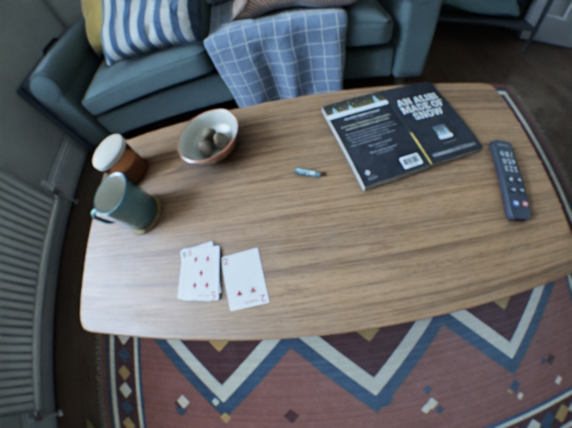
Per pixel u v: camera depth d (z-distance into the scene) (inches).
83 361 30.03
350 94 18.95
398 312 12.54
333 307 13.19
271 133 18.42
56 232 38.61
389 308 12.70
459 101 17.39
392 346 26.32
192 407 26.10
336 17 24.09
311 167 16.75
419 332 26.39
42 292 30.80
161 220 16.95
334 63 29.35
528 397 19.81
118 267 16.03
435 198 14.66
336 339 27.67
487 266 12.53
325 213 15.36
